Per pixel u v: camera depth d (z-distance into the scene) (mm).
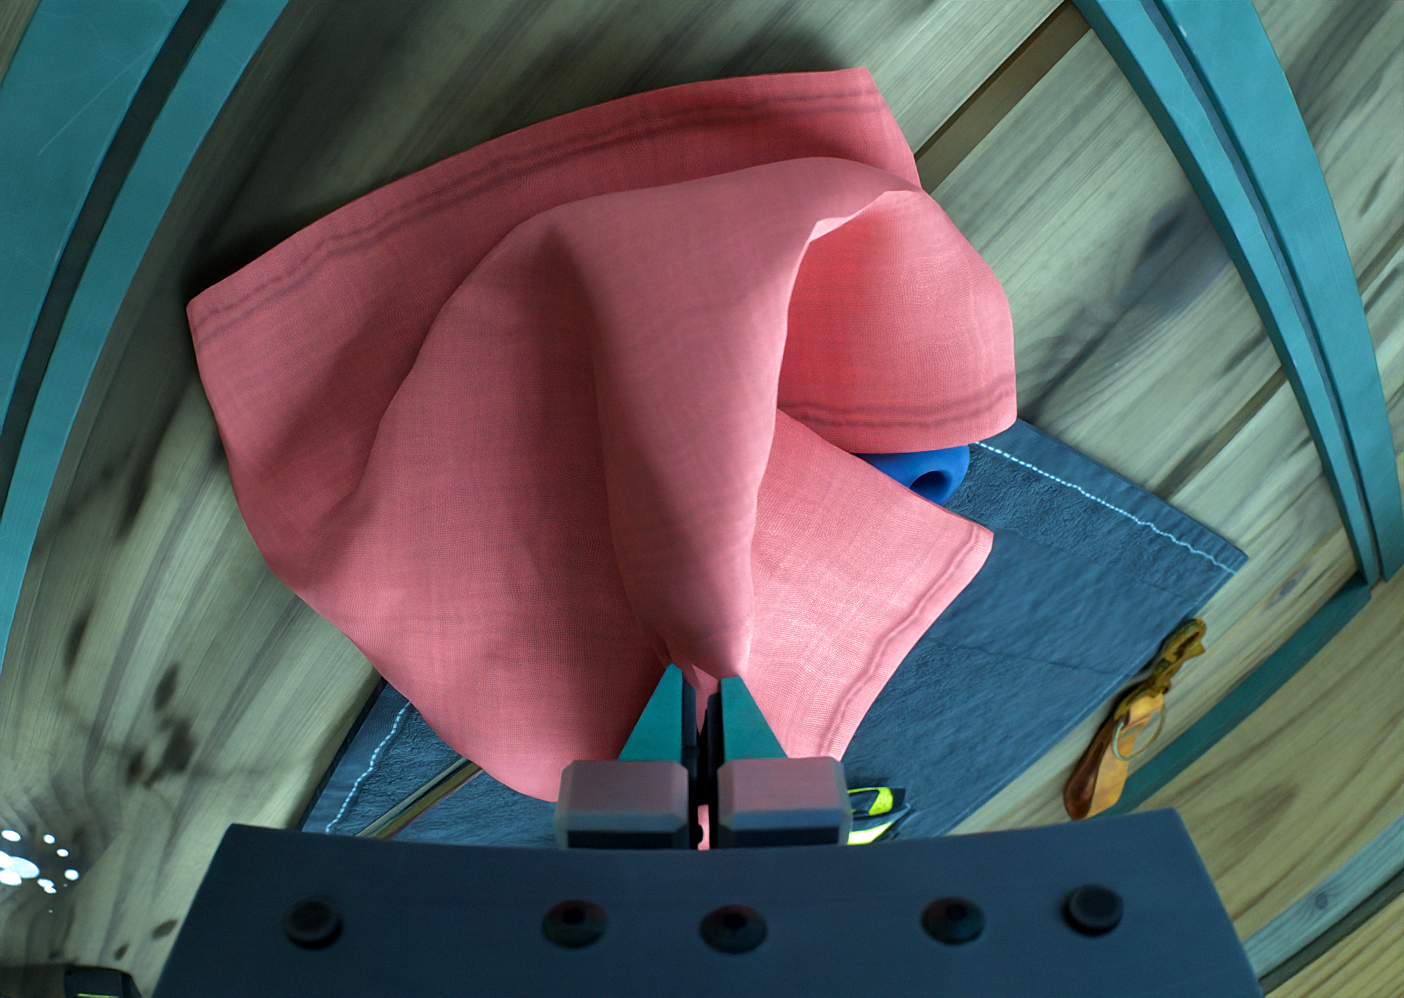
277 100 111
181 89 95
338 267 130
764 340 114
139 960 277
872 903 85
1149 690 343
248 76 107
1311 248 183
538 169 131
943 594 163
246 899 84
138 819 213
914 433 148
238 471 145
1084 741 382
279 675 191
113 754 192
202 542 160
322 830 233
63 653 165
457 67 117
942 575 159
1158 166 167
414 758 221
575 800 103
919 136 148
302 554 146
